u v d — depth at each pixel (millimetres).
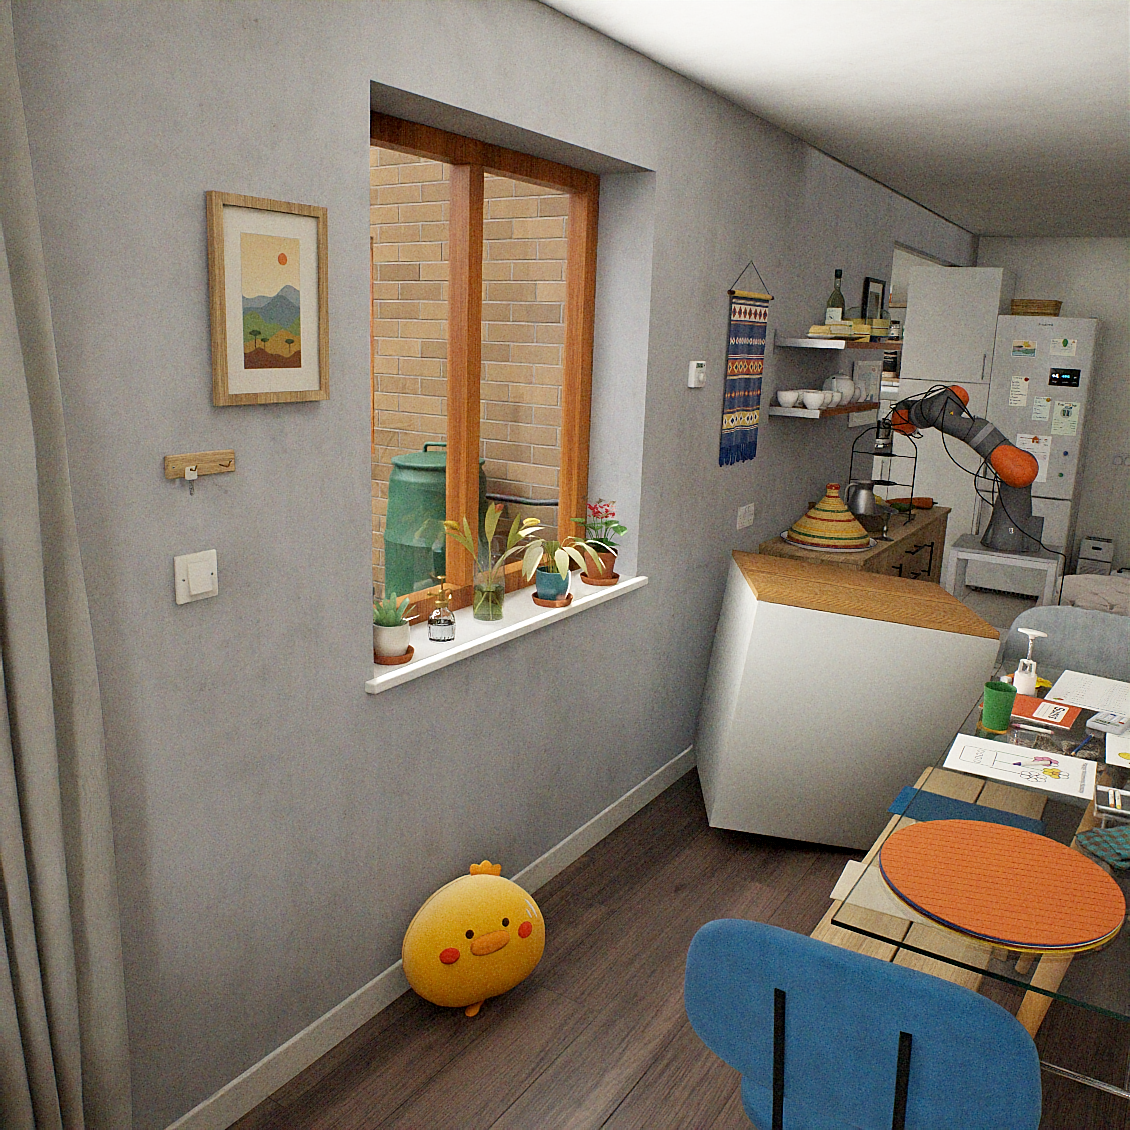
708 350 3353
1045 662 3044
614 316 3035
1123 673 2920
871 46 2526
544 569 2840
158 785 1731
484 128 2334
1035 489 6277
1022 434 6261
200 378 1677
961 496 6619
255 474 1811
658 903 2862
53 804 1391
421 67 1999
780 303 3838
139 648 1657
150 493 1630
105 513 1565
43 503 1394
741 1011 1364
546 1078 2159
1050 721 2331
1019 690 2528
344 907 2207
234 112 1644
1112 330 6436
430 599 2616
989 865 1644
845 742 3051
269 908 2008
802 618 2962
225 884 1898
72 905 1505
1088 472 6674
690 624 3579
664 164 2905
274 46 1689
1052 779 2021
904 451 6775
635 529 3130
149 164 1529
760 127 3437
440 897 2312
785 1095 1364
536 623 2648
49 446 1387
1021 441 6272
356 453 2023
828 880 3010
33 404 1362
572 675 2914
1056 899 1543
